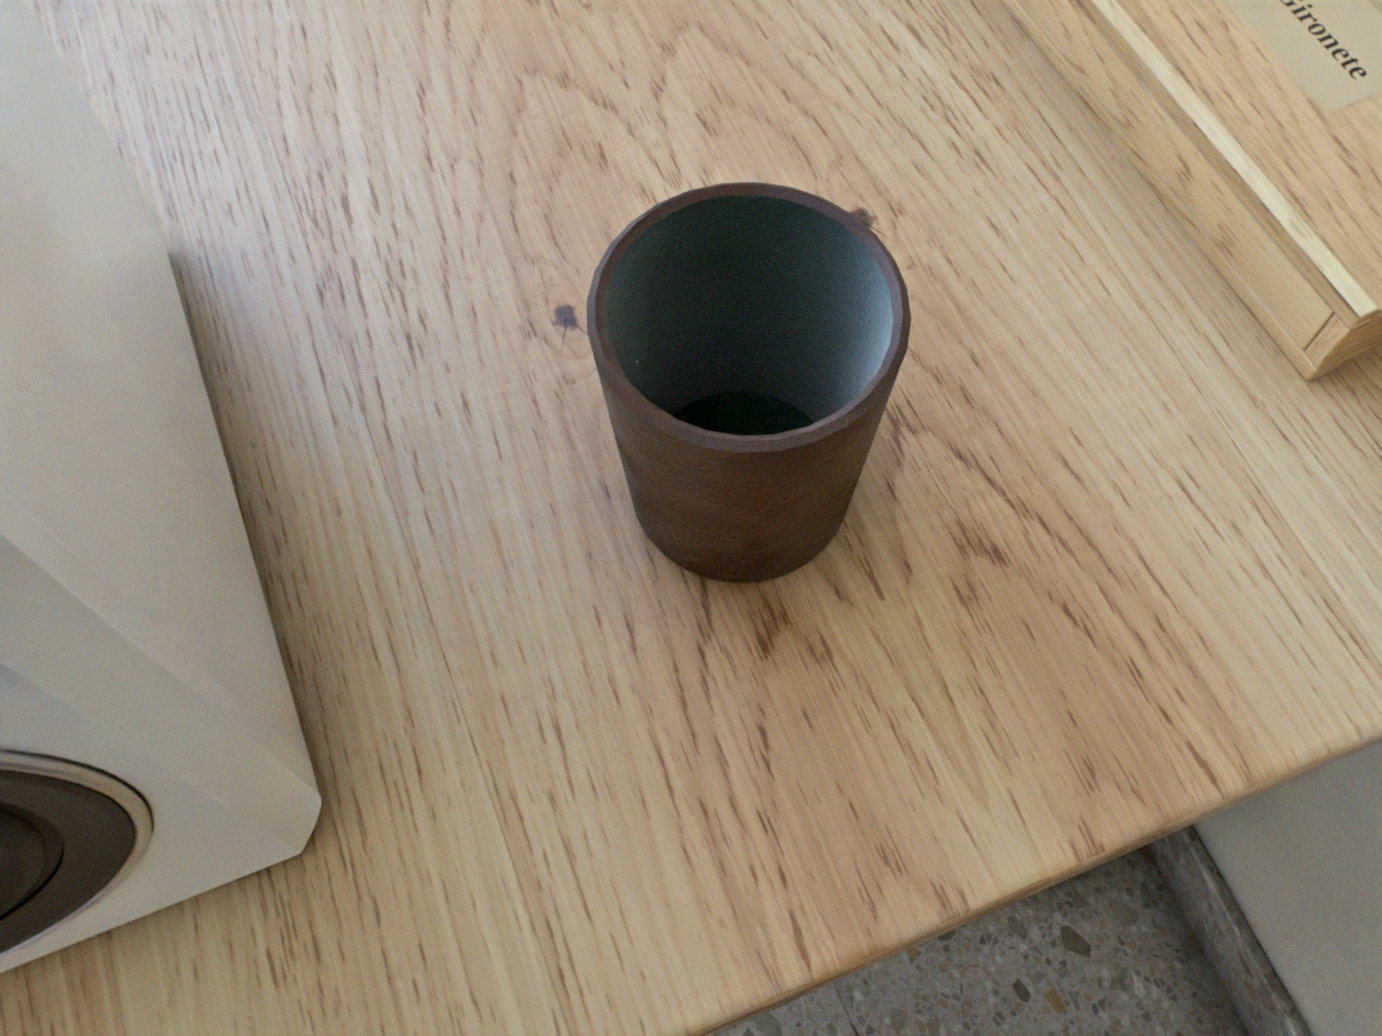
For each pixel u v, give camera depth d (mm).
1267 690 330
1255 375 371
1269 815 866
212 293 380
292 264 385
